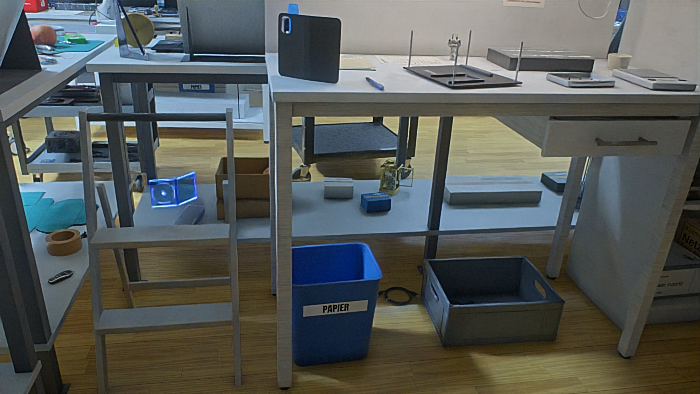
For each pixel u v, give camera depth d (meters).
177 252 2.287
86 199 1.449
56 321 1.522
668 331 1.938
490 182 2.492
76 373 1.613
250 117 3.698
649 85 1.425
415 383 1.640
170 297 1.988
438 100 1.287
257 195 2.163
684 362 1.787
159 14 3.863
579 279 2.177
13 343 1.296
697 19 1.568
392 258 2.324
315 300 1.570
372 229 2.132
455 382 1.652
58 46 1.890
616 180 1.938
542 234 2.600
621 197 1.914
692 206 1.748
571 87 1.404
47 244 1.833
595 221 2.065
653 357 1.803
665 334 1.921
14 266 1.255
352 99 1.250
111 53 1.829
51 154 2.870
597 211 2.051
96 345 1.507
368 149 3.048
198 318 1.516
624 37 1.877
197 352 1.722
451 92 1.287
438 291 1.837
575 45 1.856
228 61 1.782
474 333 1.785
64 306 1.586
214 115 1.486
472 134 4.087
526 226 2.221
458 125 4.298
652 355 1.812
